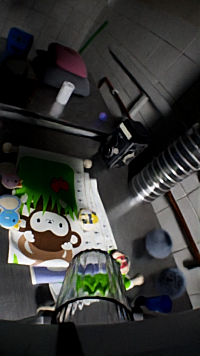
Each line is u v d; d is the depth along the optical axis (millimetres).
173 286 337
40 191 356
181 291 341
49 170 394
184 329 74
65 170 421
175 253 537
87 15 1215
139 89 767
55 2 1059
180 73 598
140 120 743
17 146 398
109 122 753
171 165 444
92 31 1271
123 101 848
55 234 316
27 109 496
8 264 245
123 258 357
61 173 409
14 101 482
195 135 395
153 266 416
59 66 636
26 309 217
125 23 916
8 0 929
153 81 704
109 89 958
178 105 598
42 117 532
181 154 421
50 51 671
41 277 245
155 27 716
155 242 408
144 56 761
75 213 371
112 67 963
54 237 311
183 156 419
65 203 371
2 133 392
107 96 965
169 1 659
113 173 553
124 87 854
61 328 79
